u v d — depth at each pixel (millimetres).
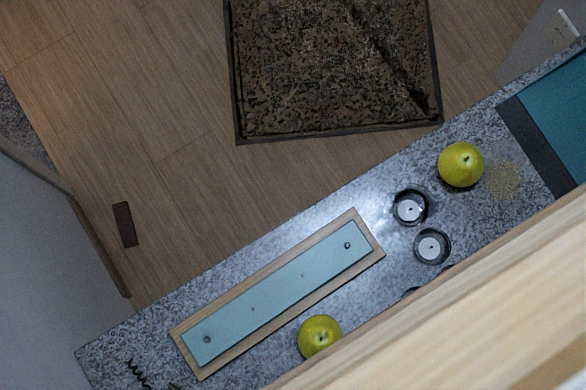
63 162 2367
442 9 2445
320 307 1419
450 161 1392
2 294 1220
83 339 1536
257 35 2429
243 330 1379
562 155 1460
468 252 1435
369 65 2412
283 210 2340
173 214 2339
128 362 1388
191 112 2392
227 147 2373
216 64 2417
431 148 1468
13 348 1129
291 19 2438
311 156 2367
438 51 2422
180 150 2372
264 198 2346
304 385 655
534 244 674
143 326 1414
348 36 2425
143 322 1415
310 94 2397
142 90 2404
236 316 1383
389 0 2447
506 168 1459
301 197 2346
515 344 355
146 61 2419
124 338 1411
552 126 1470
